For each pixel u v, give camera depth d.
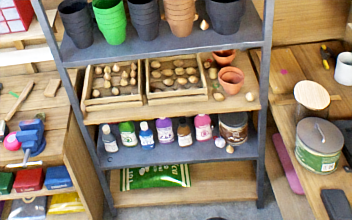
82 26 1.525
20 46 2.042
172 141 2.045
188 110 1.729
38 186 1.944
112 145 2.024
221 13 1.429
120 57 1.531
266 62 1.528
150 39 1.566
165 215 2.260
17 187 1.947
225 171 2.289
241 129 1.904
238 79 1.769
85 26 1.524
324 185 1.398
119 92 1.882
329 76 1.789
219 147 1.988
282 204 2.004
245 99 1.728
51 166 2.070
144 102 1.811
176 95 1.736
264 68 1.549
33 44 2.084
